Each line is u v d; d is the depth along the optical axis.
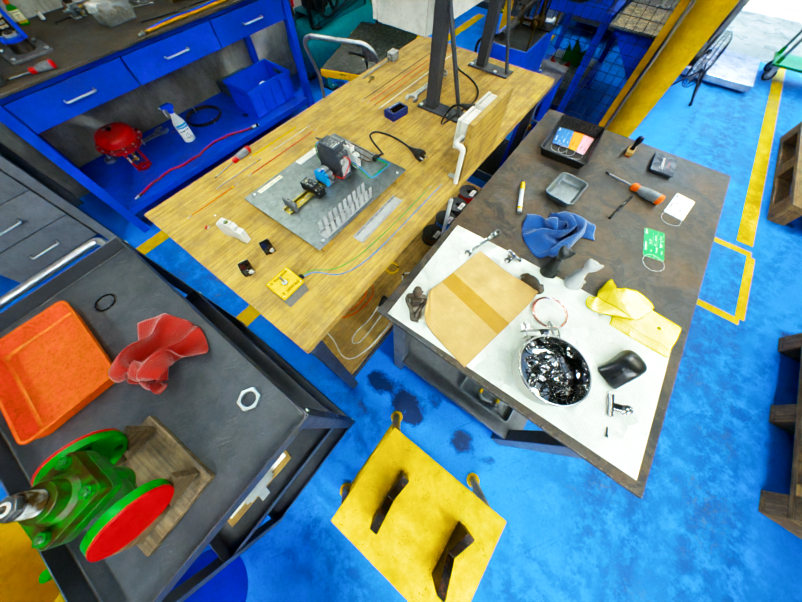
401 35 1.820
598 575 1.078
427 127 0.996
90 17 1.459
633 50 1.571
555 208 0.896
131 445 0.540
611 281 0.733
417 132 0.983
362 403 1.369
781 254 1.779
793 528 1.102
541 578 1.074
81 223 1.605
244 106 2.152
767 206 1.972
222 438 0.585
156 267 0.921
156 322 0.696
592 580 1.071
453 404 1.366
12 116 1.192
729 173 2.130
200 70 2.173
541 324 0.708
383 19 0.884
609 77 2.776
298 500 1.189
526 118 1.281
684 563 1.093
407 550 0.720
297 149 0.940
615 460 0.573
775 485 1.210
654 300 0.743
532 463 1.251
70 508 0.386
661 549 1.113
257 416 0.604
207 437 0.586
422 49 1.266
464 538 0.661
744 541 1.123
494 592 1.056
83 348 0.673
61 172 1.870
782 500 1.120
